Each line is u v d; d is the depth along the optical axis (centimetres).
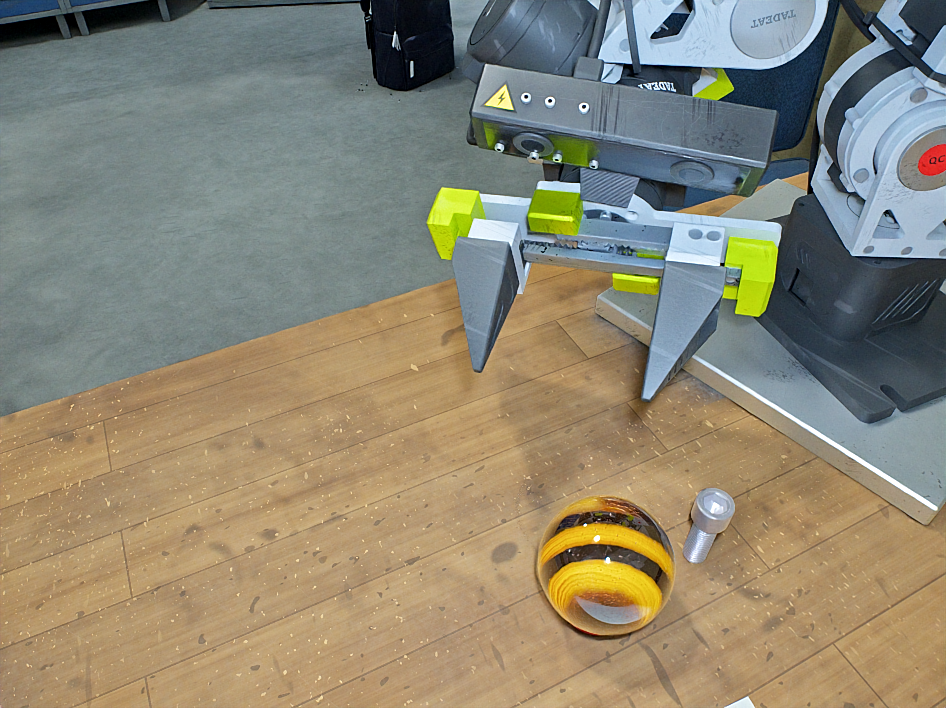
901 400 40.5
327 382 44.6
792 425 40.6
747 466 40.0
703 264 30.1
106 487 38.8
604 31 31.2
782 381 42.4
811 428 39.9
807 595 34.4
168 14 297.8
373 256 180.3
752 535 36.8
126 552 36.0
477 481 39.2
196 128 229.7
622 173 31.3
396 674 31.7
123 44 281.4
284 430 41.8
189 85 253.3
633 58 32.5
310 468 39.8
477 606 34.1
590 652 32.5
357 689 31.2
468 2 315.5
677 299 30.0
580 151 30.3
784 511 37.9
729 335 45.3
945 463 38.1
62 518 37.4
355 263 178.2
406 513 37.8
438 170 210.6
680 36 32.3
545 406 43.2
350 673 31.7
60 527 37.0
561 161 31.7
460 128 229.6
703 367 43.8
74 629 33.1
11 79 258.2
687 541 35.2
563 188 33.3
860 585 34.8
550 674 31.7
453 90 250.0
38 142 223.5
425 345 47.0
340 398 43.6
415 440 41.3
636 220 33.7
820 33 111.5
